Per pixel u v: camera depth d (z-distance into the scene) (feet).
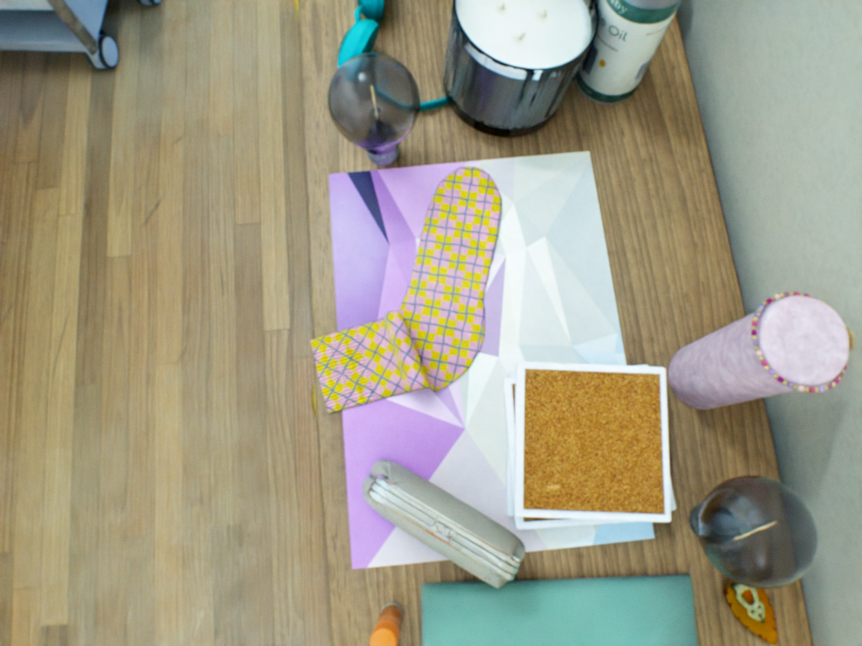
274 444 3.927
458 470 1.393
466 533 1.112
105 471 3.895
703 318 1.475
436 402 1.430
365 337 1.461
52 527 3.814
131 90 4.560
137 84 4.571
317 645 3.641
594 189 1.554
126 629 3.668
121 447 3.930
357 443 1.409
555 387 1.303
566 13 1.390
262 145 4.435
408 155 1.585
